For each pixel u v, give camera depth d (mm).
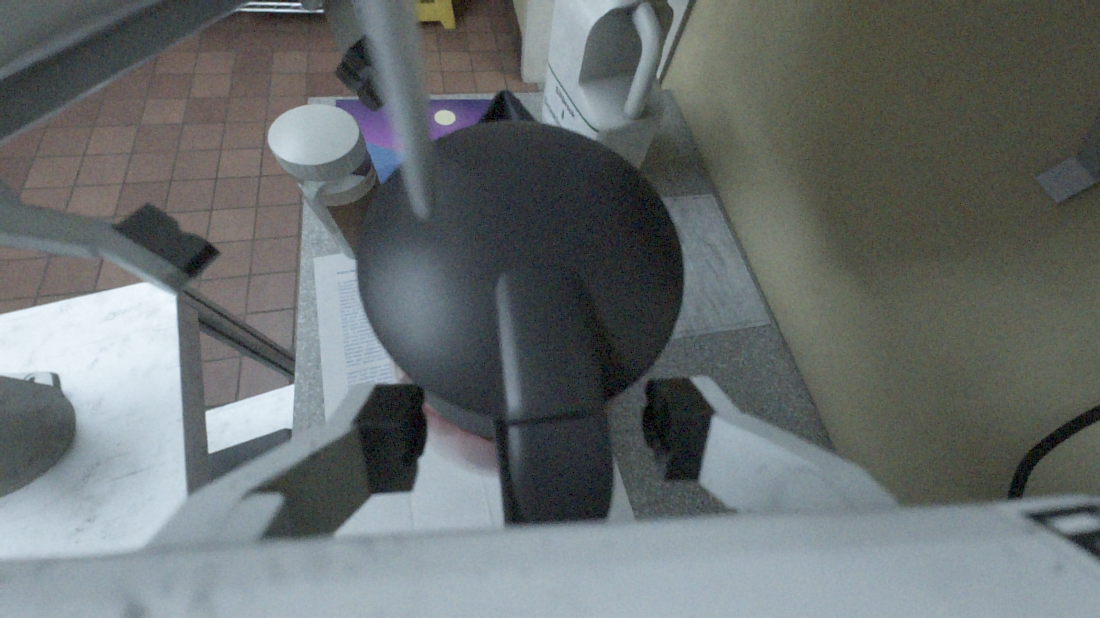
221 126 1686
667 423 84
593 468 75
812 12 448
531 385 77
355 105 619
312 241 517
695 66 664
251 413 1112
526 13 1755
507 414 76
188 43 1856
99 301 613
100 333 594
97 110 1639
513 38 2178
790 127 496
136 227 95
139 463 533
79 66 104
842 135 432
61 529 495
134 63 111
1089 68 263
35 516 497
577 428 77
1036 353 306
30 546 485
